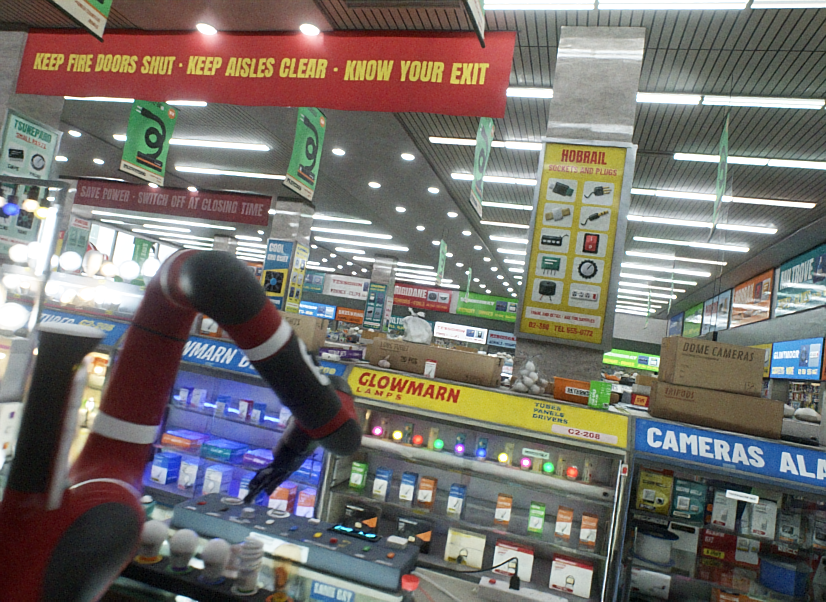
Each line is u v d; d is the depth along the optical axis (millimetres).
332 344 3680
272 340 960
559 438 2441
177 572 1250
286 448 1265
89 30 3814
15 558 747
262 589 1240
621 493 2349
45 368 770
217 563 1226
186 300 945
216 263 900
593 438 2422
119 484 880
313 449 1263
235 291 904
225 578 1260
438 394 2670
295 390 1009
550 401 2578
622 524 2332
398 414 2640
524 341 5519
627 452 2362
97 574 766
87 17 3788
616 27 5666
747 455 2296
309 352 1039
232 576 1290
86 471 924
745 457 2291
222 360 2959
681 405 2519
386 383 2747
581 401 2675
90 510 804
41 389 768
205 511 1548
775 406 2406
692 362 2529
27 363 1990
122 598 1215
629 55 5597
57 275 3633
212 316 920
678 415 2517
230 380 2890
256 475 1242
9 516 751
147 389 987
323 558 1427
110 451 958
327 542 1471
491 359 2810
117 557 791
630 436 2410
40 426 764
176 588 1229
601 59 5665
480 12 3109
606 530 2317
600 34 5700
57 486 695
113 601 1220
